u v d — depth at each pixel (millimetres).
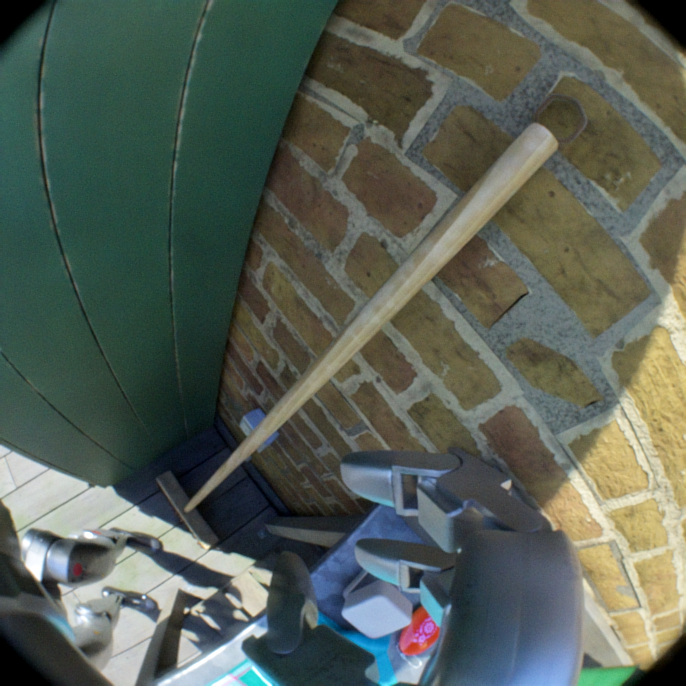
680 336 131
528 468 266
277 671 53
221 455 1111
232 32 152
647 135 100
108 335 344
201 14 123
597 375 192
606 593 224
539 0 89
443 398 317
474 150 192
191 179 260
